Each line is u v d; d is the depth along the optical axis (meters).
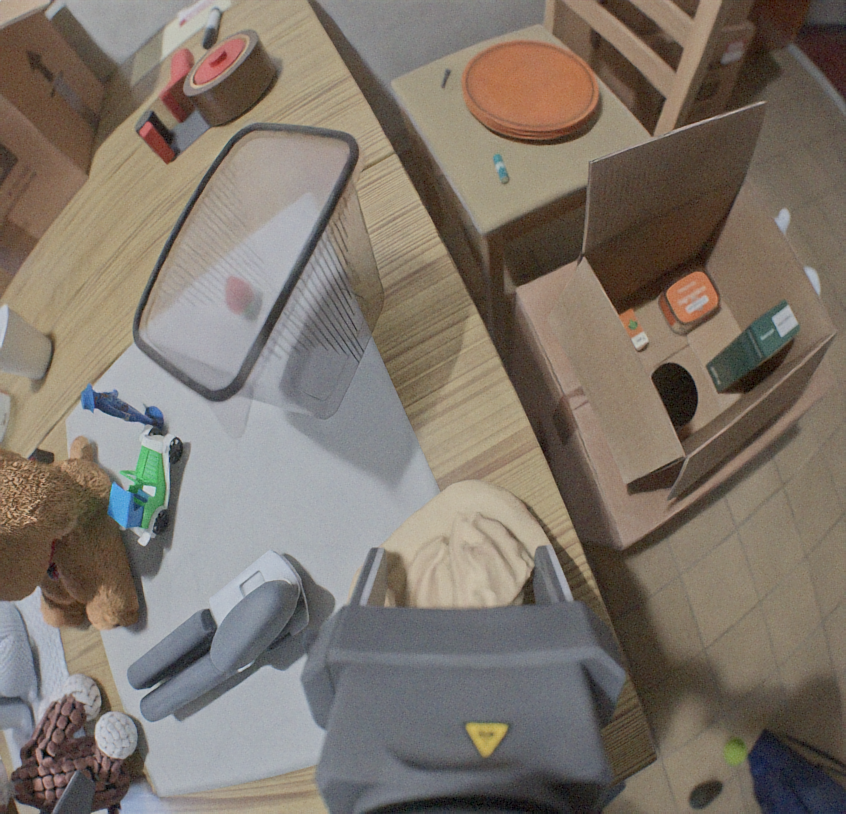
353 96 0.338
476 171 0.625
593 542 0.693
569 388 0.575
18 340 0.308
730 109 1.070
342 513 0.259
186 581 0.270
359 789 0.084
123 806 0.238
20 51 0.274
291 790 0.225
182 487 0.285
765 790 0.565
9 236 0.394
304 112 0.346
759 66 1.090
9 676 0.237
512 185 0.608
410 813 0.078
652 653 0.822
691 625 0.815
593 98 0.580
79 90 0.424
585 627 0.125
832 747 0.605
